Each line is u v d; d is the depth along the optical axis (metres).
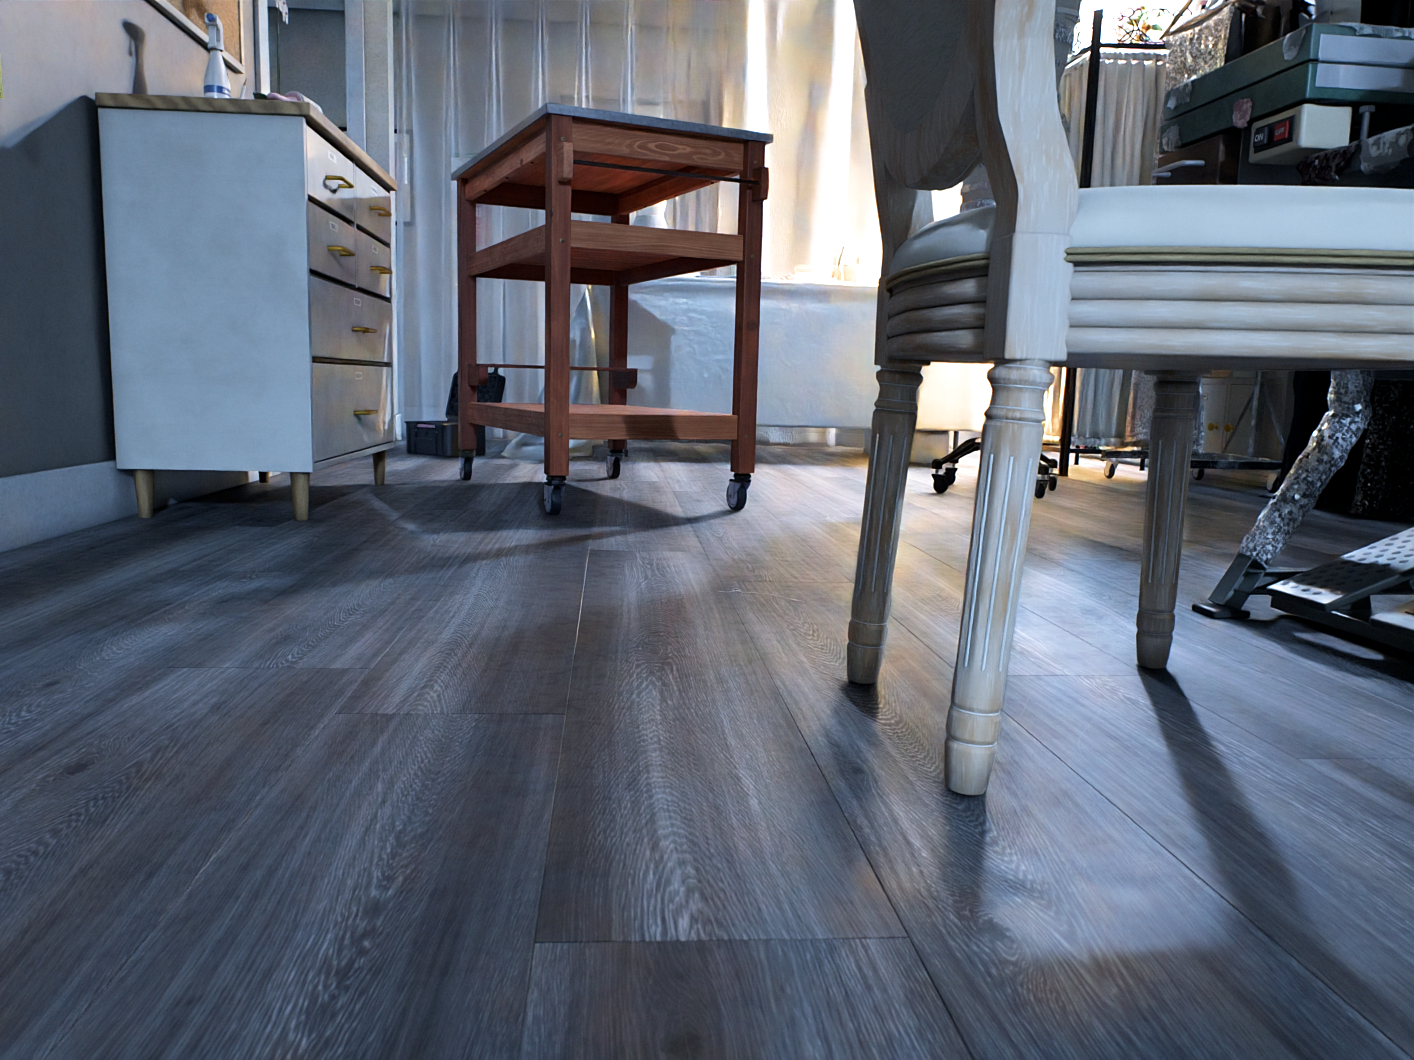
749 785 0.889
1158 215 0.791
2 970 0.589
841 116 5.320
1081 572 1.981
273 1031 0.541
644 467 4.113
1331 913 0.694
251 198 2.265
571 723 1.036
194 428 2.325
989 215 0.863
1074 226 0.809
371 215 2.890
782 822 0.815
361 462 4.001
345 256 2.618
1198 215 0.786
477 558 1.960
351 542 2.107
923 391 4.656
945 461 3.399
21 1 1.959
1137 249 0.791
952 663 1.300
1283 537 1.597
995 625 0.850
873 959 0.624
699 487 3.389
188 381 2.310
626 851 0.758
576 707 1.087
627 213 3.429
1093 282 0.807
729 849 0.766
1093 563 2.089
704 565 1.949
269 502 2.713
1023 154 0.804
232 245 2.276
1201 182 1.600
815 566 1.970
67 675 1.152
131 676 1.155
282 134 2.251
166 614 1.450
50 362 2.078
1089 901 0.702
